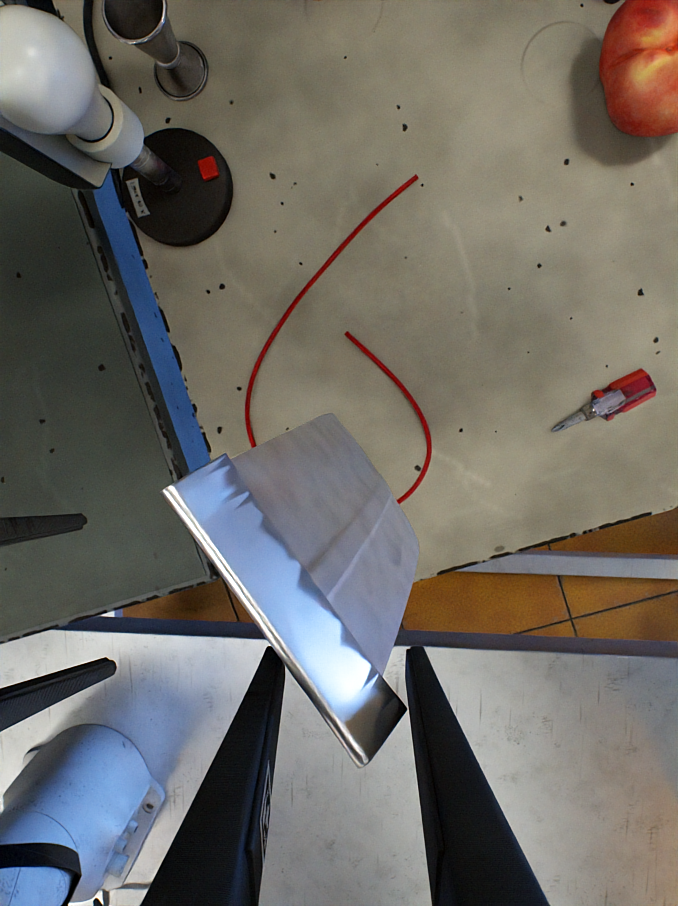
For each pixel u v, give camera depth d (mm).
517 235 508
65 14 522
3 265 553
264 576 150
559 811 756
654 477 520
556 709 741
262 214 526
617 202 498
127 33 453
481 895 103
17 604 590
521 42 491
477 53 495
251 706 148
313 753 778
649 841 749
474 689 748
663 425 514
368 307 526
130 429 559
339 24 502
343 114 510
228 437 551
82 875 693
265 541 154
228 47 513
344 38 503
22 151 316
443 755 133
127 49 521
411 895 788
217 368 545
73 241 544
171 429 572
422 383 529
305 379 539
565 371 517
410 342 526
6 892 575
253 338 539
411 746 764
